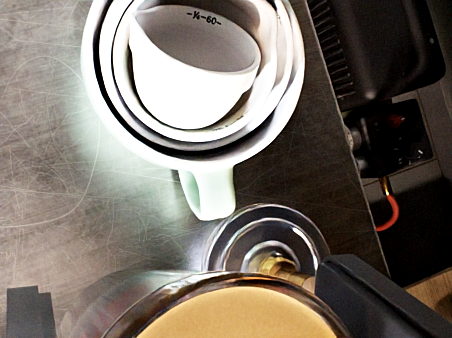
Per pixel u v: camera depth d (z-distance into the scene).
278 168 0.390
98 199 0.359
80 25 0.361
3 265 0.343
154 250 0.367
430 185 1.456
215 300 0.097
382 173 1.069
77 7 0.361
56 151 0.354
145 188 0.367
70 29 0.359
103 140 0.362
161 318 0.093
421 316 0.099
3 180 0.345
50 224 0.351
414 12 0.955
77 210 0.356
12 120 0.348
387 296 0.106
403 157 1.081
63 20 0.359
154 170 0.369
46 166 0.352
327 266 0.121
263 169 0.388
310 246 0.380
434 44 1.035
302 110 0.397
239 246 0.368
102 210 0.359
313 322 0.103
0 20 0.349
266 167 0.388
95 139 0.360
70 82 0.358
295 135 0.395
